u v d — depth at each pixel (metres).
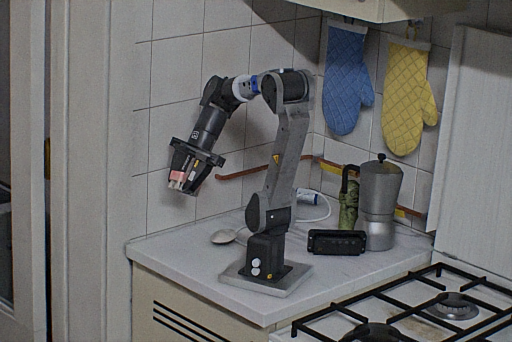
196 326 2.507
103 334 2.649
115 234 2.584
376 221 2.627
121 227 2.591
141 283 2.624
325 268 2.542
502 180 2.506
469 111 2.543
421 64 2.621
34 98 2.591
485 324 2.363
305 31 2.852
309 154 2.990
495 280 2.554
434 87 2.666
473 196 2.568
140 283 2.626
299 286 2.445
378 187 2.598
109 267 2.598
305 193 2.897
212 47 2.646
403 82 2.665
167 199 2.677
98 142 2.505
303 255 2.603
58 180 2.628
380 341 2.281
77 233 2.633
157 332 2.616
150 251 2.574
